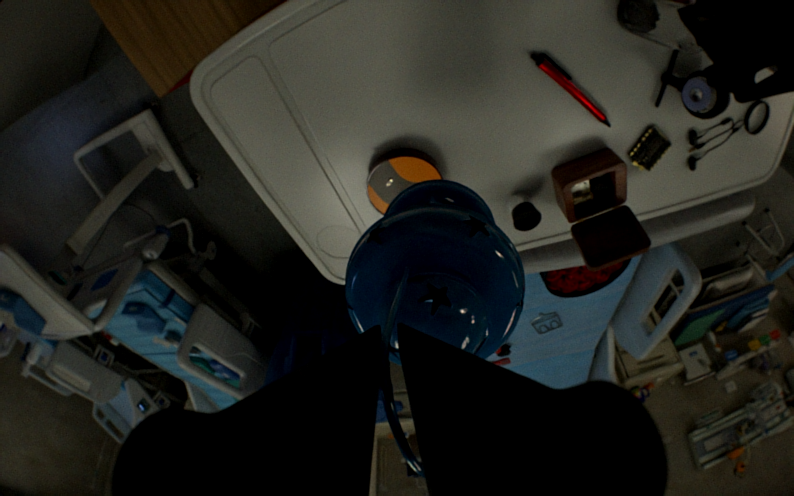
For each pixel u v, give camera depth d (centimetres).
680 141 31.3
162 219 149.9
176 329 124.3
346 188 37.7
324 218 41.2
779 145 28.4
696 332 190.8
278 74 26.9
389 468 211.4
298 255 176.1
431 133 32.5
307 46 24.9
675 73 24.8
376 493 199.5
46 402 197.0
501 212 41.2
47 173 113.6
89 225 74.1
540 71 26.9
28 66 45.9
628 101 28.3
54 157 107.6
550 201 39.7
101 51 77.7
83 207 136.5
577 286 85.3
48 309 57.7
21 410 161.1
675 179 36.0
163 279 110.7
